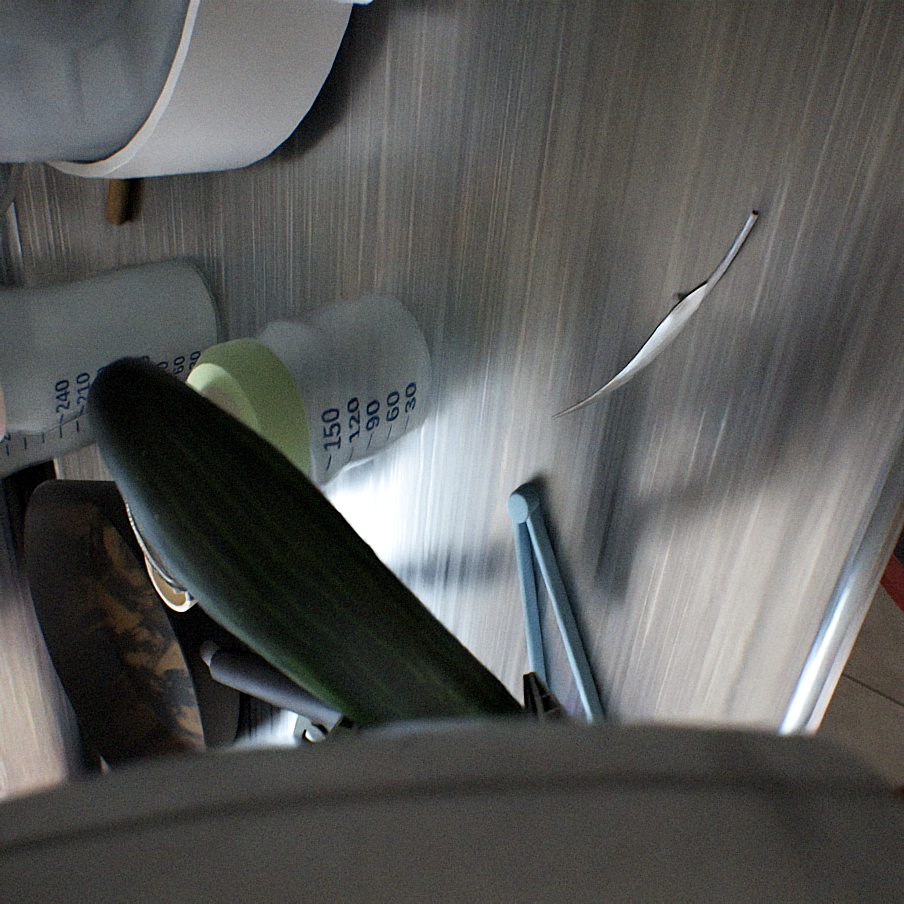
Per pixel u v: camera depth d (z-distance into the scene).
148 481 0.142
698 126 0.209
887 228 0.188
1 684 0.575
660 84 0.212
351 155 0.291
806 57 0.188
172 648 0.516
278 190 0.322
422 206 0.277
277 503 0.153
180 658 0.513
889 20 0.175
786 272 0.206
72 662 0.566
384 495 0.338
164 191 0.374
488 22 0.239
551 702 0.209
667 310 0.231
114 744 0.558
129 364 0.143
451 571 0.326
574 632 0.288
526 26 0.232
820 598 0.227
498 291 0.268
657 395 0.241
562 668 0.302
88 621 0.573
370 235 0.298
